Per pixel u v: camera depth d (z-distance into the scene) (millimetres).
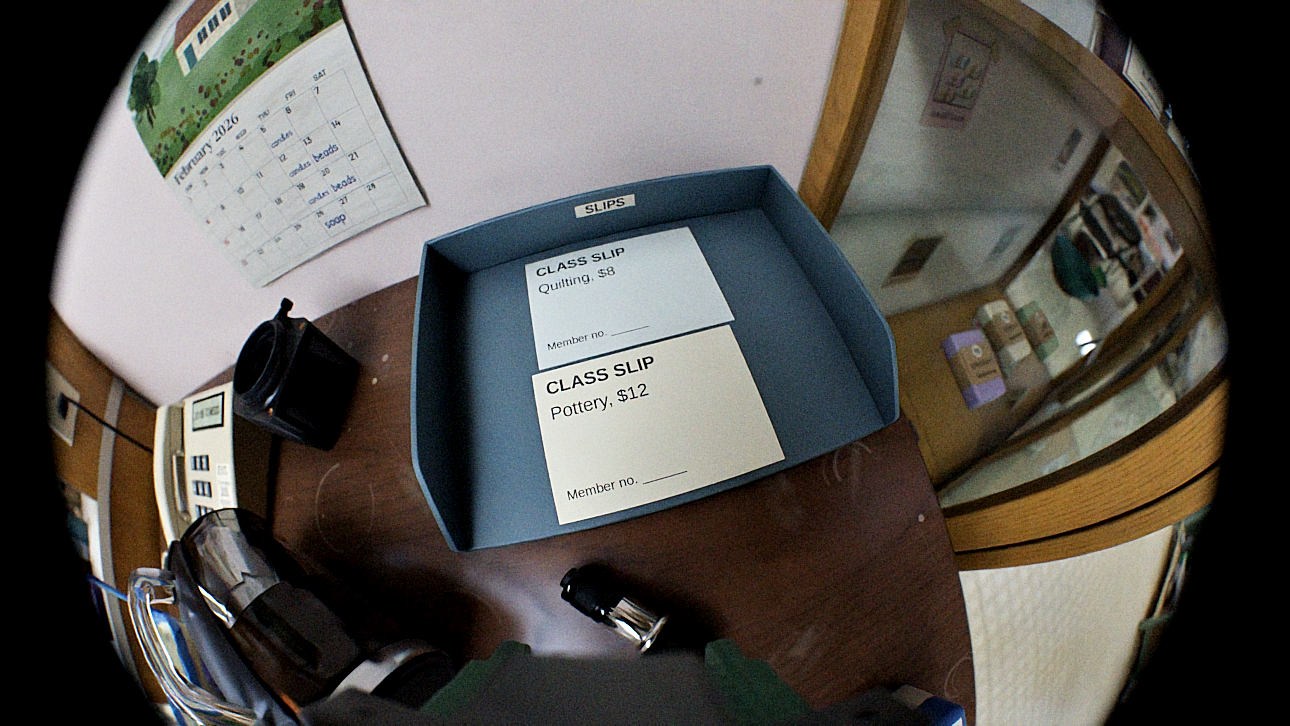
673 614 176
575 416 245
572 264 305
